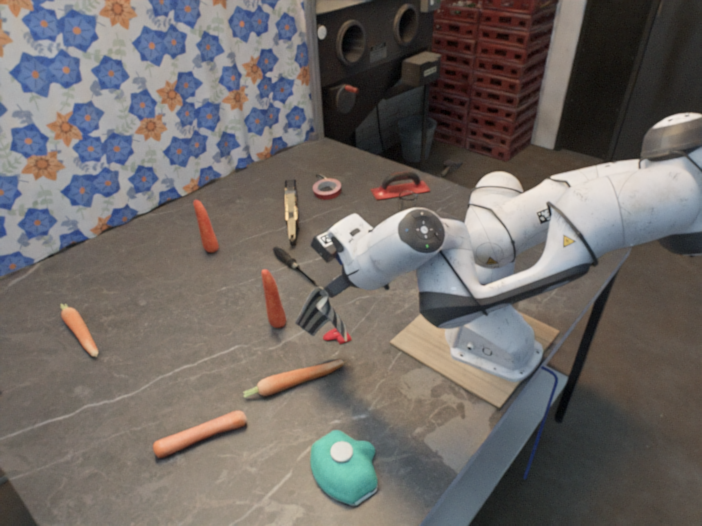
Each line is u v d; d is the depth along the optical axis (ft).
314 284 4.577
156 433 3.383
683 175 2.290
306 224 5.367
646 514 5.616
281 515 2.930
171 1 4.986
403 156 12.726
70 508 2.991
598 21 10.892
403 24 8.626
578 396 6.891
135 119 5.162
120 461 3.226
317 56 6.470
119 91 4.927
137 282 4.658
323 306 3.339
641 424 6.523
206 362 3.869
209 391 3.650
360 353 3.906
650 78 10.784
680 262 9.161
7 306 4.434
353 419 3.435
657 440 6.336
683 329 7.839
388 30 8.120
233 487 3.071
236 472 3.148
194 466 3.187
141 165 5.405
